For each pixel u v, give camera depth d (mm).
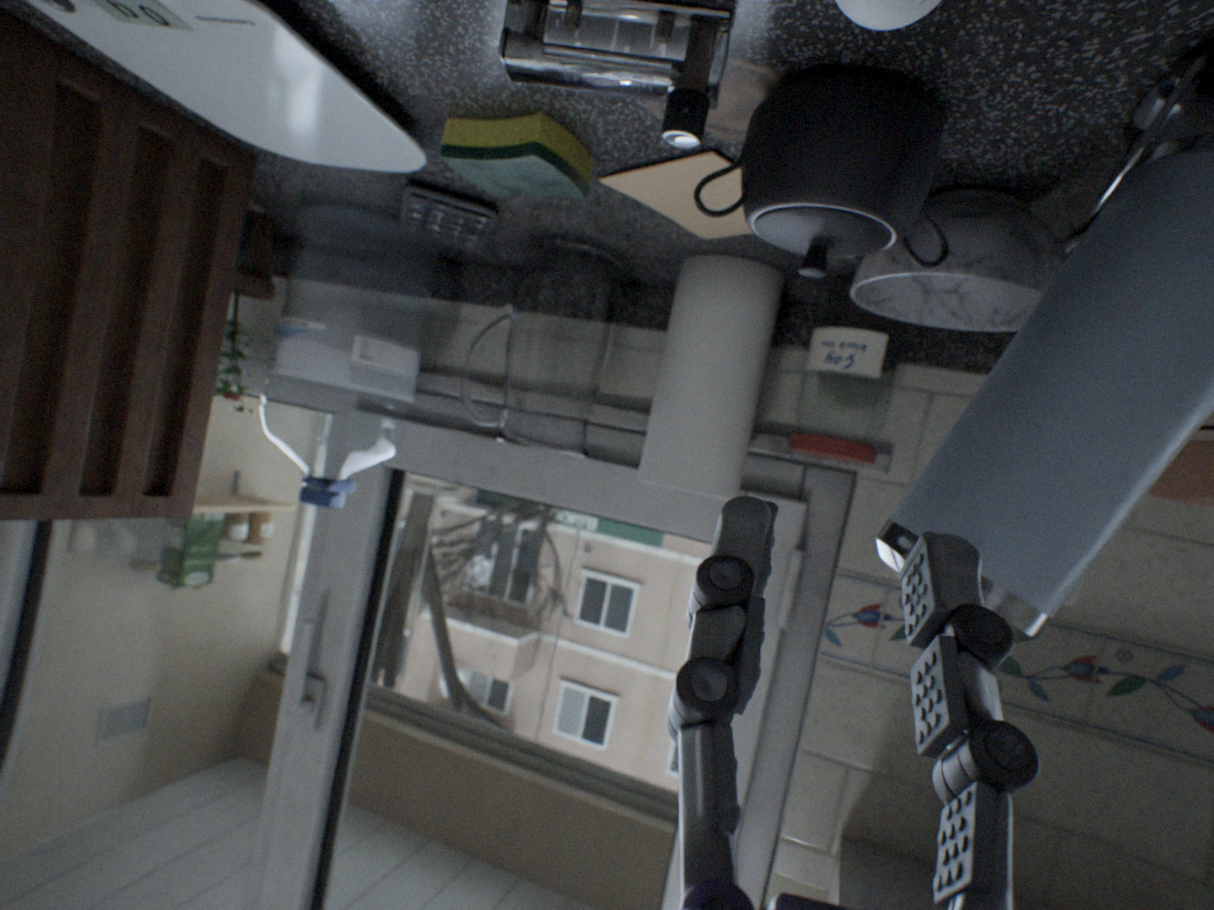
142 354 596
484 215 659
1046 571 291
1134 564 692
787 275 697
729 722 141
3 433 516
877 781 764
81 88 522
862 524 775
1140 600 690
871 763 766
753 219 377
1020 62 311
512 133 469
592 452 913
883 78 342
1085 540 290
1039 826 713
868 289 506
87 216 539
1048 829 710
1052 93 328
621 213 613
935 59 319
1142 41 292
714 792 126
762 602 153
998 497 294
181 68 451
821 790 782
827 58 335
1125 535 695
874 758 765
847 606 778
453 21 368
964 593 155
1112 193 307
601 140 477
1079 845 702
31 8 473
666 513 857
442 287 937
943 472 316
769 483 839
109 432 594
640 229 645
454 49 396
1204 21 283
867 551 773
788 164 341
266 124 519
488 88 435
